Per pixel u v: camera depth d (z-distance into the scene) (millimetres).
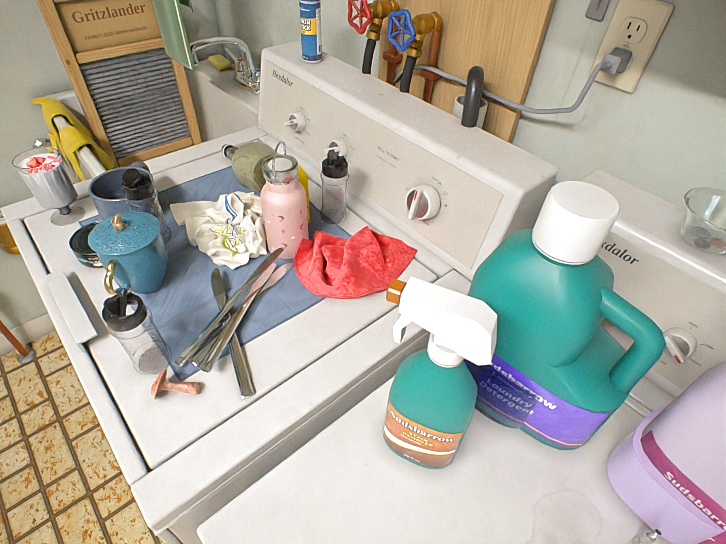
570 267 419
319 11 856
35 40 1207
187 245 757
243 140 1016
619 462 481
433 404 411
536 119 771
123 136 1363
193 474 492
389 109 778
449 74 811
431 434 444
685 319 548
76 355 594
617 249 583
